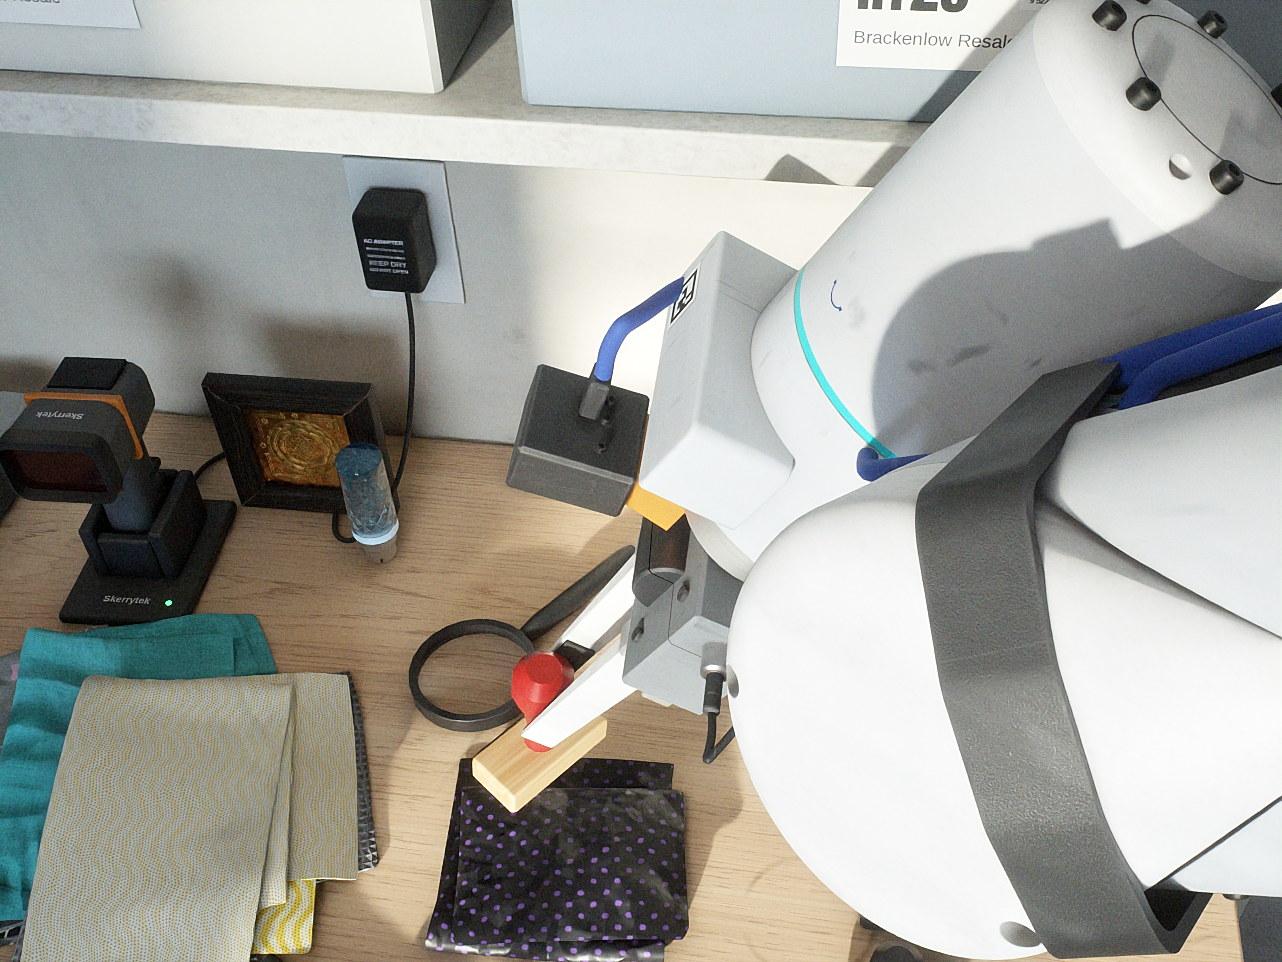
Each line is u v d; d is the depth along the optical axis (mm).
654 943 779
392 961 791
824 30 510
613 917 784
